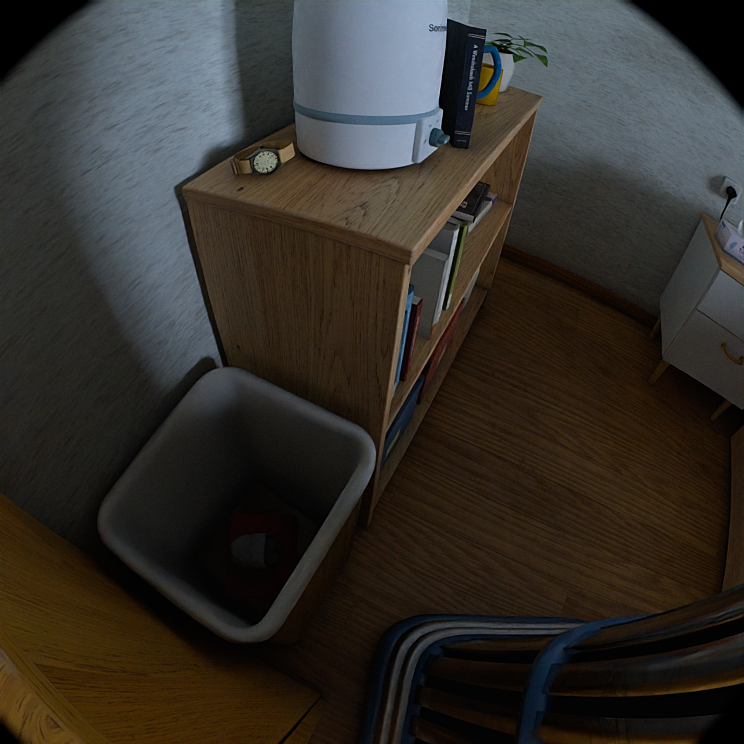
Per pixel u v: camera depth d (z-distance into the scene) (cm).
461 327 133.9
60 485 48.7
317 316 54.0
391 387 59.2
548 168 130.7
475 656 54.5
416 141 45.1
